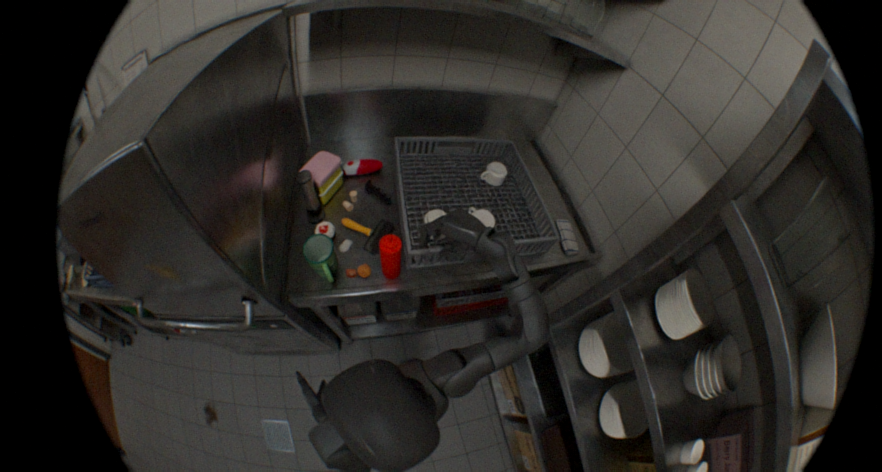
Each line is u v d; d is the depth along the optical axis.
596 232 1.003
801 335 0.164
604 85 0.822
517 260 0.517
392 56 0.783
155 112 0.128
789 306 0.182
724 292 0.468
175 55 0.237
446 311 1.404
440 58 0.841
